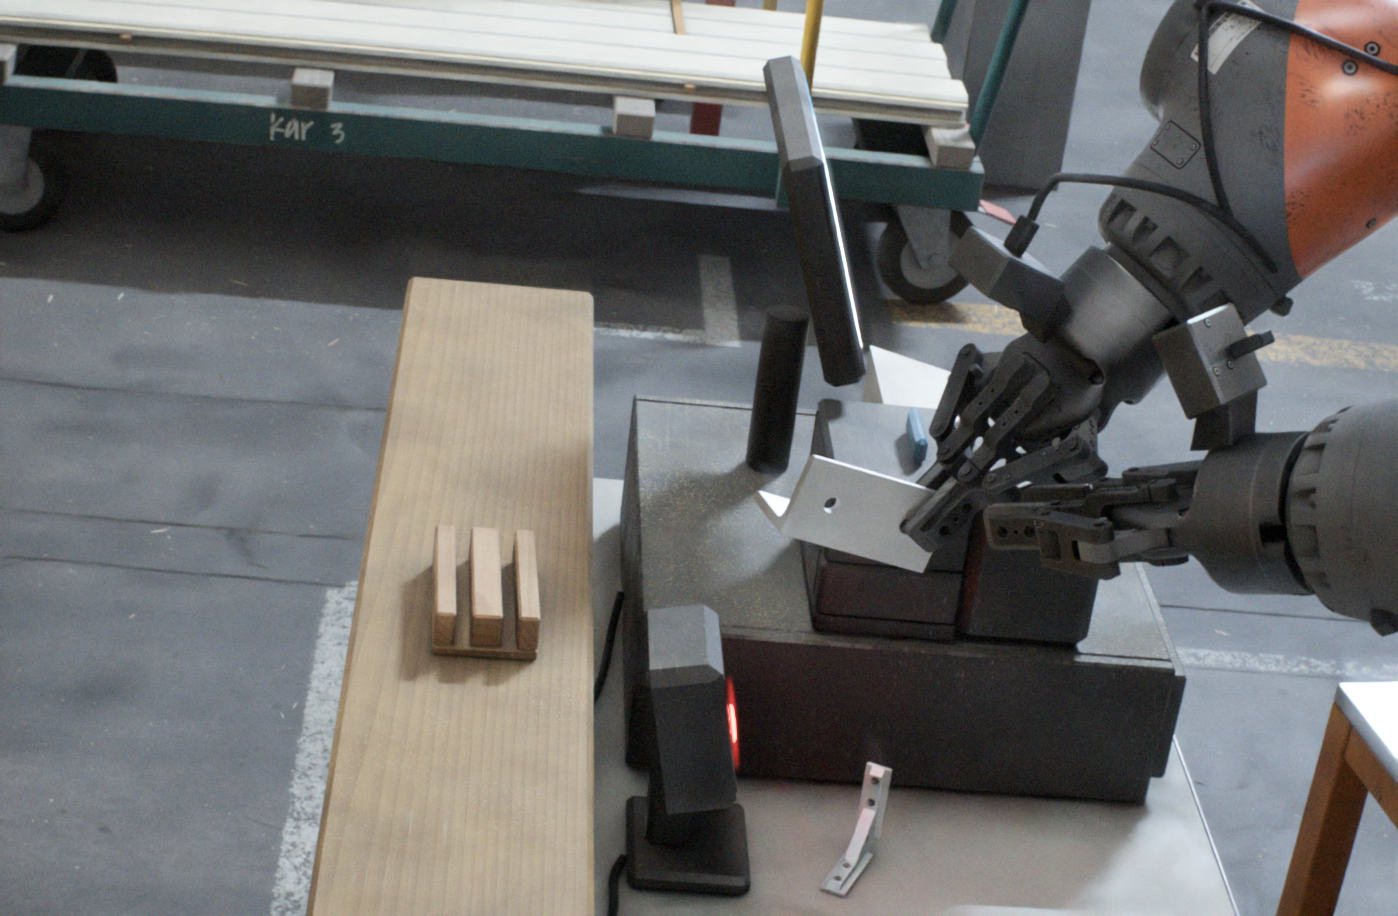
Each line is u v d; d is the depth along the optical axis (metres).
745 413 1.991
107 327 4.439
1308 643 3.914
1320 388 4.813
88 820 3.147
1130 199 1.327
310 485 4.004
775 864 1.652
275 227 4.930
